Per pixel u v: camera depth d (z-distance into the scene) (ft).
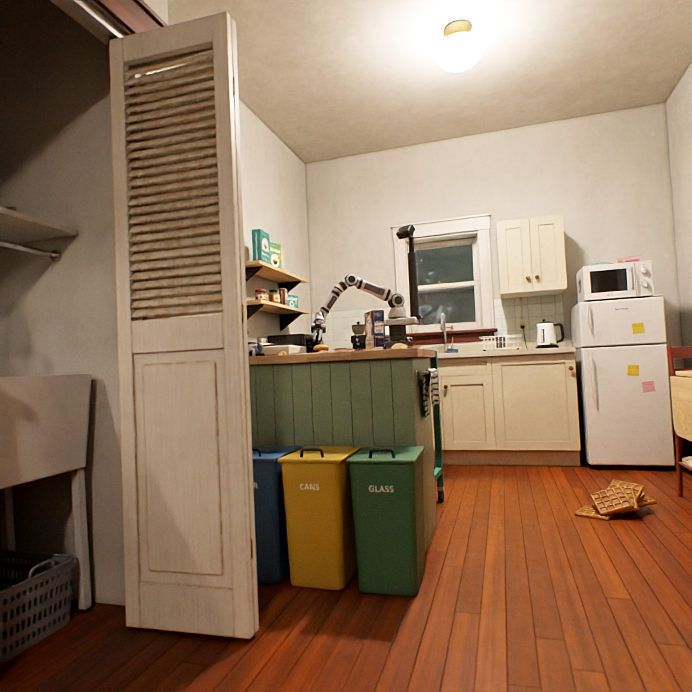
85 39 6.511
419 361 7.889
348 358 7.418
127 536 5.570
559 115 14.274
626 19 10.295
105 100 6.398
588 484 10.906
